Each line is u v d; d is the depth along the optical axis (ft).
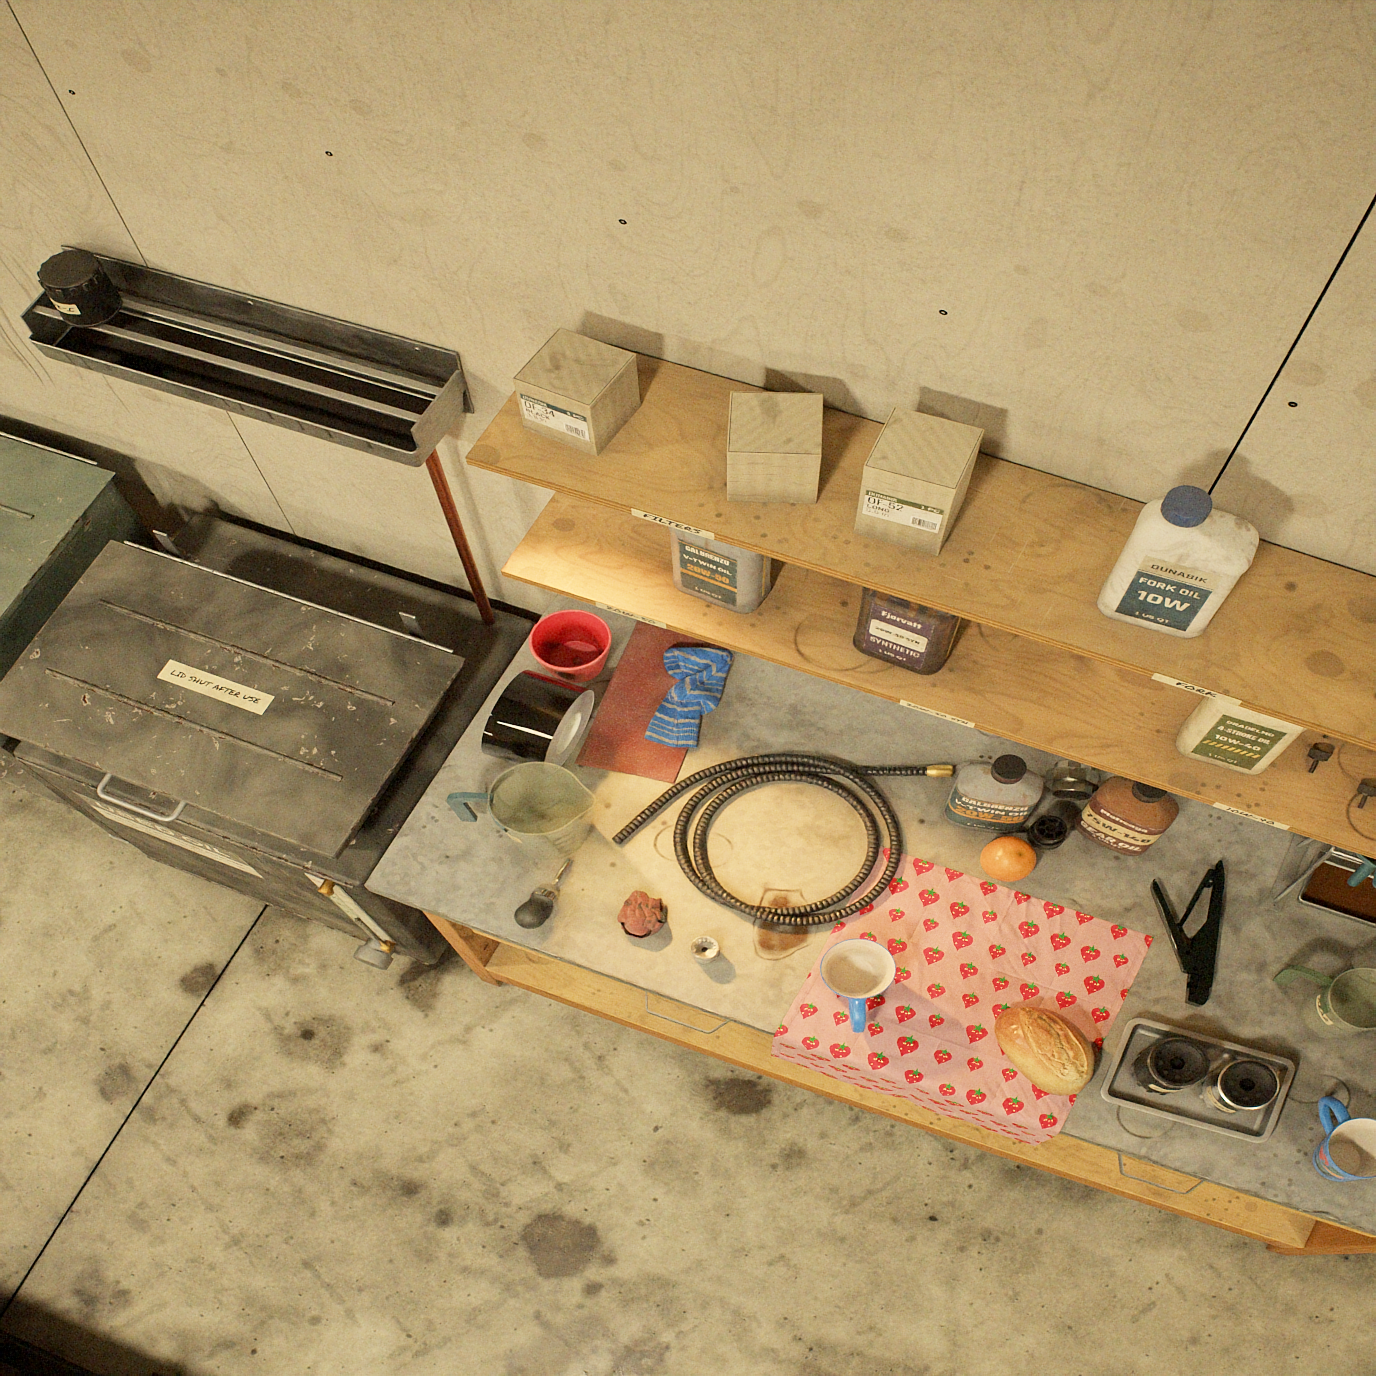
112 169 5.854
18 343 7.832
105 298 6.453
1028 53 3.744
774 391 5.724
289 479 8.253
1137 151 3.928
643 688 7.829
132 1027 10.088
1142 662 5.233
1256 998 7.124
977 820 7.324
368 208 5.512
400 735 7.737
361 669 7.890
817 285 5.014
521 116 4.711
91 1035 10.067
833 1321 9.247
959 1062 7.035
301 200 5.613
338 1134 9.783
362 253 5.824
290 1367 9.167
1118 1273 9.322
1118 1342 9.143
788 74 4.130
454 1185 9.640
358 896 8.261
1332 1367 9.025
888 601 5.788
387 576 8.723
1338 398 4.559
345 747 7.716
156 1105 9.869
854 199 4.539
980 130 4.072
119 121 5.506
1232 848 7.432
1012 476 5.542
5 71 5.429
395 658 7.912
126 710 7.821
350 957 10.272
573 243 5.280
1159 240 4.218
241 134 5.327
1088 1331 9.178
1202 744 5.954
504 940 7.419
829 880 7.412
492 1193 9.617
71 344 6.861
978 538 5.440
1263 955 7.209
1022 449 5.480
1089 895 7.353
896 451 5.022
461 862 7.481
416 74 4.682
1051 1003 7.138
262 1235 9.515
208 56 4.943
